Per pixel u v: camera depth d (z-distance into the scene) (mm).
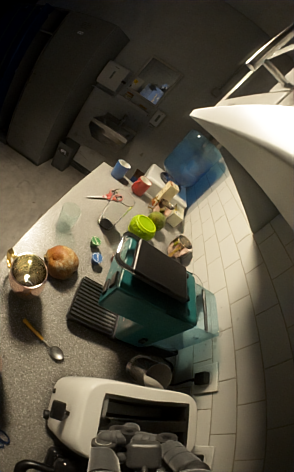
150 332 395
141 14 1109
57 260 471
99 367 402
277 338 331
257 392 277
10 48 992
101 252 655
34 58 1283
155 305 328
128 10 1072
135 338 428
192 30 1194
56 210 632
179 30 1218
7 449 121
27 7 626
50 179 1994
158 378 359
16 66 1137
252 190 514
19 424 190
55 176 2079
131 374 404
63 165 2139
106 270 621
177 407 282
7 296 365
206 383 384
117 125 1939
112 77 1564
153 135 2054
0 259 1143
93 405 197
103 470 67
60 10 807
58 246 498
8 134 1689
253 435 198
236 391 320
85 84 1527
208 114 184
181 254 854
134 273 315
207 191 1187
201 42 1279
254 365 334
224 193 954
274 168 63
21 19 739
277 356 301
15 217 1428
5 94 1353
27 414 219
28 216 1530
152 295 339
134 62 1535
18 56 1017
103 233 718
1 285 369
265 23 811
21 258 380
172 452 92
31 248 487
